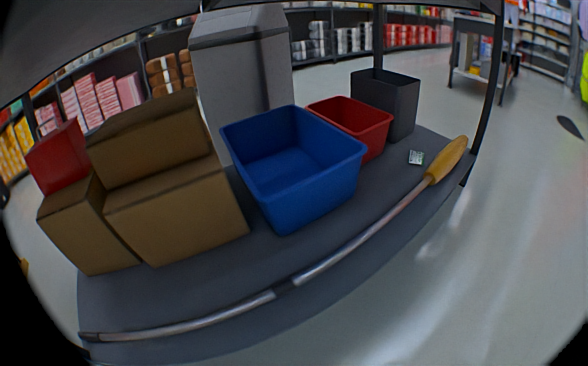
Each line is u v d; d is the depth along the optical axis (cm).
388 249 43.3
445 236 58.9
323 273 39.3
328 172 45.5
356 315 40.3
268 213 43.0
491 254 46.2
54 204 16.5
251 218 54.1
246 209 57.1
